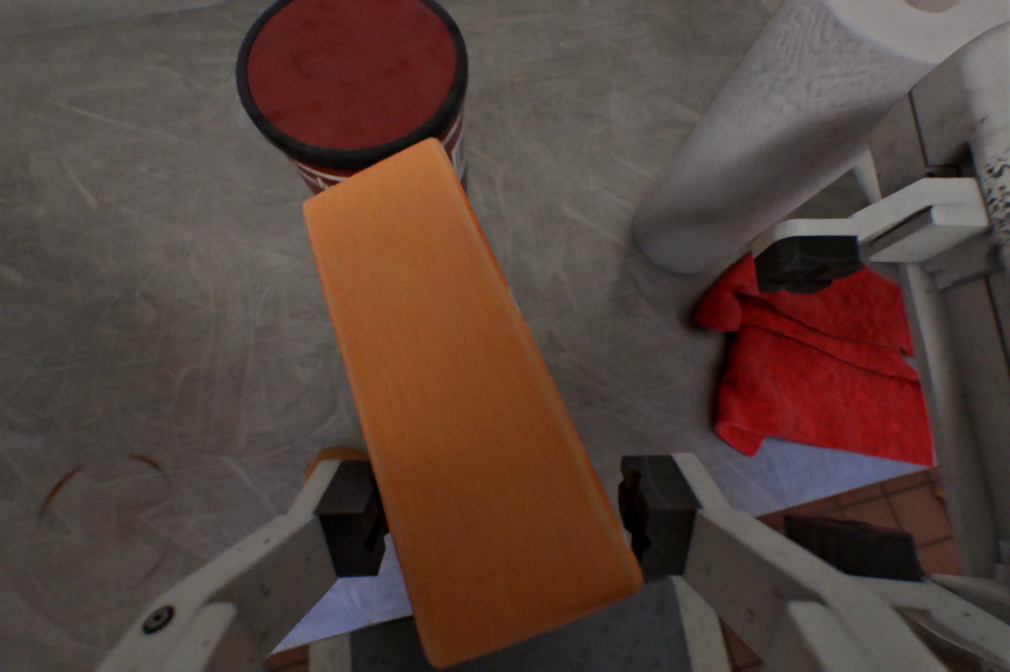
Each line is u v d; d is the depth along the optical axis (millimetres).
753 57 233
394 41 263
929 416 110
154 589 325
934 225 99
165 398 362
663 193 346
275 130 243
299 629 320
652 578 939
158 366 369
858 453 361
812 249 102
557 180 426
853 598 53
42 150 422
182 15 470
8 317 377
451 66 259
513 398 75
